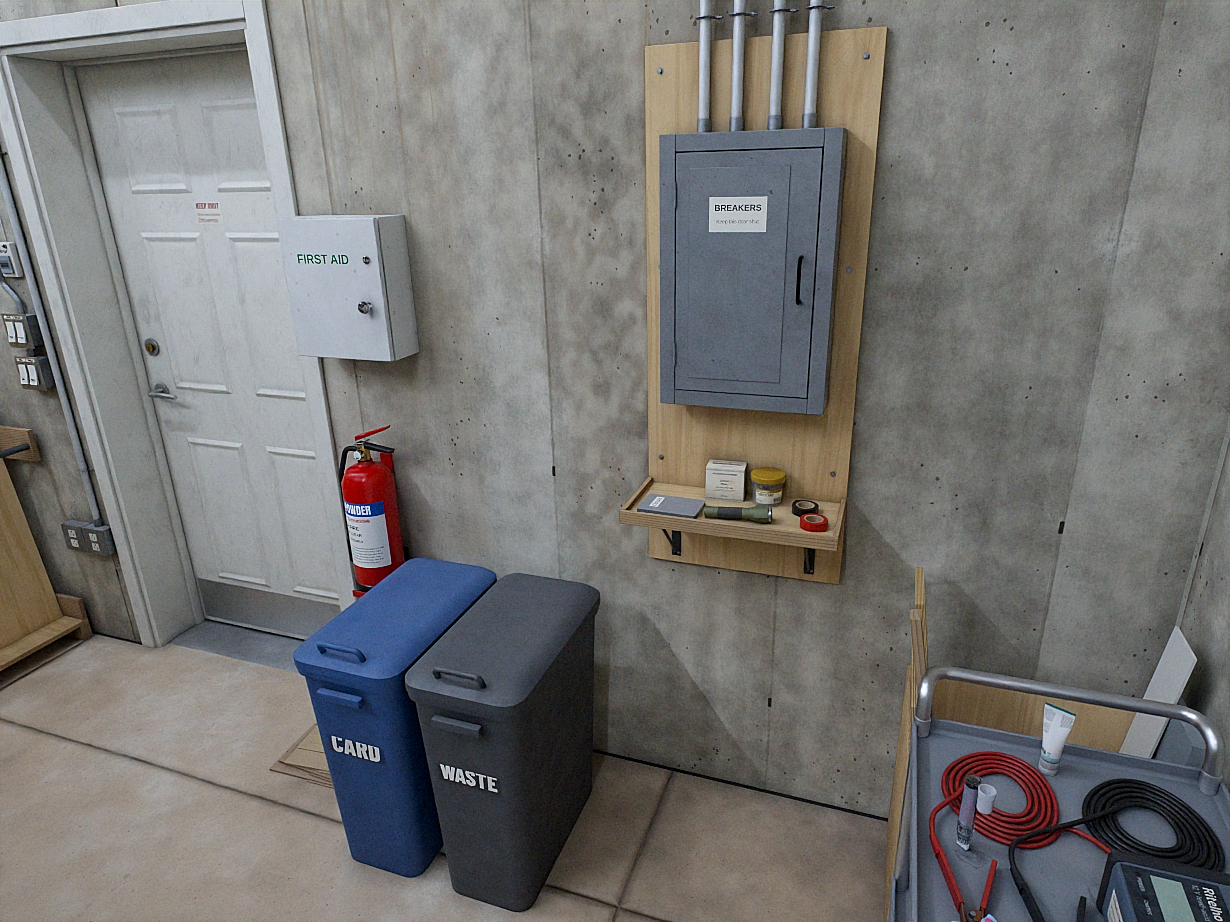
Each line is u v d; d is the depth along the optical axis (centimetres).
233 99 230.0
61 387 265.9
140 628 296.6
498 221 192.6
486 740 168.5
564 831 204.3
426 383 216.0
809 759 213.9
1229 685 141.8
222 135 234.9
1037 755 119.7
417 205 198.7
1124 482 163.7
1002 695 181.0
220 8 197.5
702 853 202.3
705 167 160.4
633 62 169.4
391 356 201.6
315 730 248.2
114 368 269.6
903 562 186.0
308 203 209.7
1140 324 153.2
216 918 188.0
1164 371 154.5
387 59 188.5
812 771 214.9
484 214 193.2
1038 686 121.9
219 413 274.6
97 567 295.7
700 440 191.5
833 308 168.0
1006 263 157.7
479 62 181.0
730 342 170.7
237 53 224.5
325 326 205.2
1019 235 155.2
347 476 217.1
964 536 179.0
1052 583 175.7
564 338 197.0
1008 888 98.0
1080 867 100.6
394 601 198.7
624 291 187.4
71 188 249.8
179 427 283.8
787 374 168.9
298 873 199.6
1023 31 144.1
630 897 190.6
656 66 166.3
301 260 200.8
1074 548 171.5
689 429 191.5
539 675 170.8
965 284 161.5
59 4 216.0
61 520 293.7
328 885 196.0
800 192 155.8
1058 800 111.2
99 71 243.3
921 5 148.2
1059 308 157.1
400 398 220.8
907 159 157.6
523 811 176.1
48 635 293.4
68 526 286.1
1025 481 170.4
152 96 239.6
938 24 148.3
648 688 224.8
